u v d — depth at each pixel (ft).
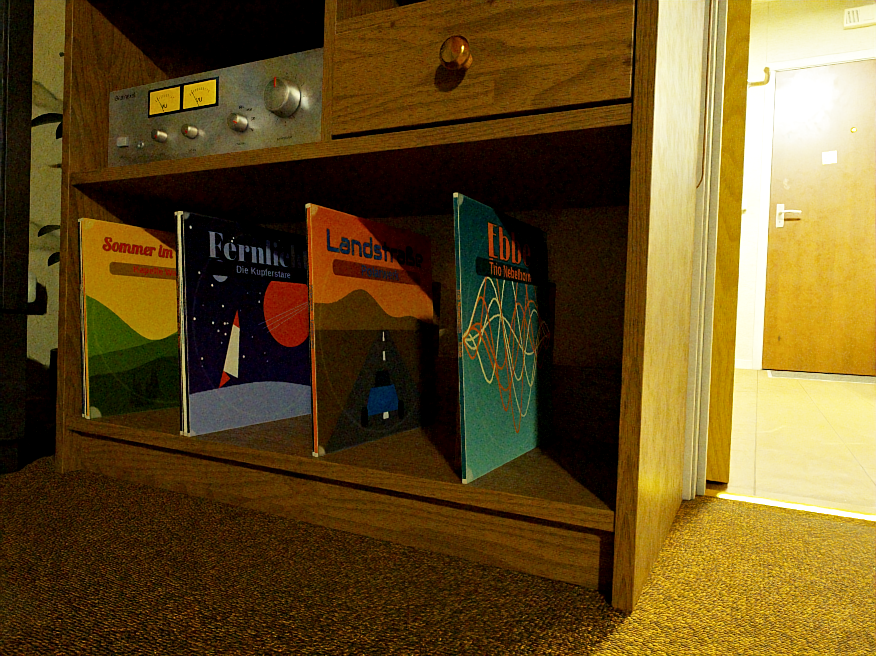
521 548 2.148
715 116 3.176
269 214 3.914
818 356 12.795
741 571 2.228
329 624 1.742
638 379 1.870
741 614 1.893
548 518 2.015
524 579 2.093
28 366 4.376
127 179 2.989
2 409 3.057
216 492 2.823
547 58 1.997
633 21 1.874
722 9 3.158
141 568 2.069
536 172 2.552
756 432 5.230
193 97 2.945
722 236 3.391
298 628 1.714
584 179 2.645
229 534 2.412
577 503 1.988
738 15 3.351
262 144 2.753
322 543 2.354
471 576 2.102
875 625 1.852
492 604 1.901
